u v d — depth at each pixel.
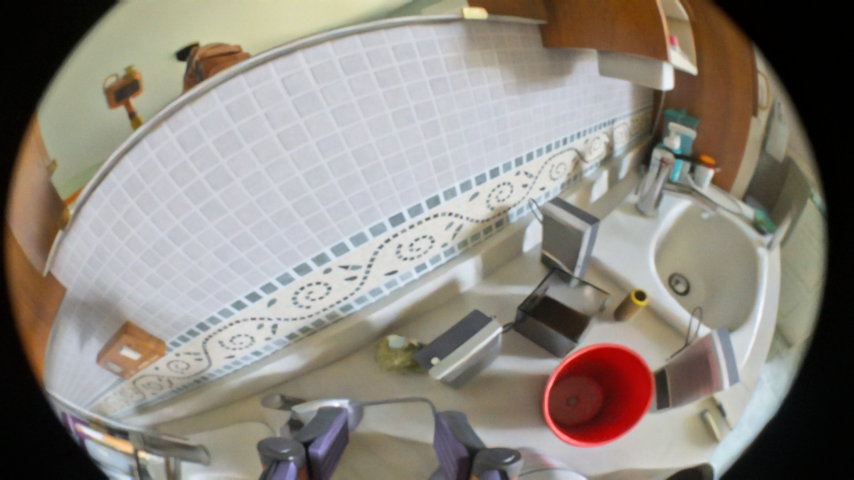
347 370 0.302
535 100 0.226
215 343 0.215
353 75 0.140
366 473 0.178
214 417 0.249
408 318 0.331
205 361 0.220
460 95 0.187
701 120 0.279
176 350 0.188
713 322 0.214
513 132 0.241
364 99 0.156
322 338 0.275
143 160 0.095
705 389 0.075
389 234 0.249
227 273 0.183
